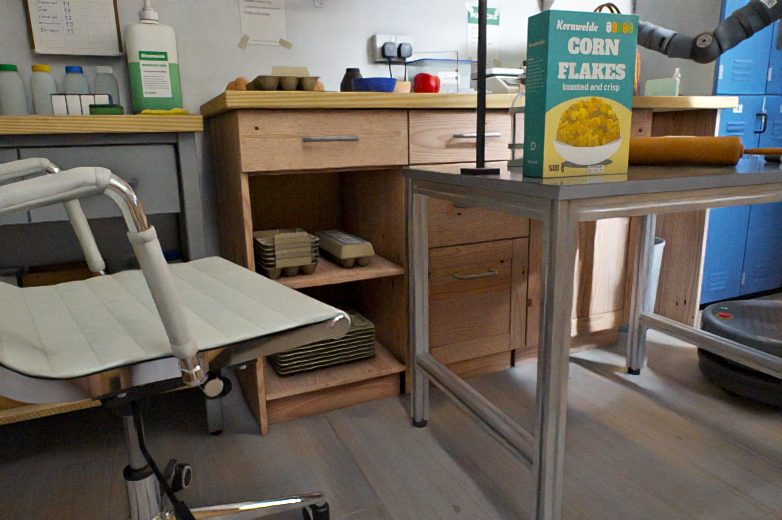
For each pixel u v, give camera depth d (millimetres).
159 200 1307
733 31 1358
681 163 1181
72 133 1201
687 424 1473
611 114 977
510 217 1644
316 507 1087
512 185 933
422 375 1464
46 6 1483
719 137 1136
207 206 1801
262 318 748
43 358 610
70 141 1203
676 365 1843
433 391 1696
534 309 1755
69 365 600
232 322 732
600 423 1488
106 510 1182
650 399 1615
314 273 1504
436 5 2000
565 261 877
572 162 969
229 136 1394
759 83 2170
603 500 1178
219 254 1848
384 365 1613
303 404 1546
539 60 931
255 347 694
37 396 567
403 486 1240
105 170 532
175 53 1501
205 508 950
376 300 1776
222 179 1614
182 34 1672
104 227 1686
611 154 995
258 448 1405
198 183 1326
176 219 1769
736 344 1455
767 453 1334
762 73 2166
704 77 2113
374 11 1908
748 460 1308
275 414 1516
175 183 1315
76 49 1529
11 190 487
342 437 1448
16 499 1225
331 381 1519
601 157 989
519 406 1591
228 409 1612
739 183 974
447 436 1441
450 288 1608
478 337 1688
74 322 753
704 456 1328
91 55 1584
